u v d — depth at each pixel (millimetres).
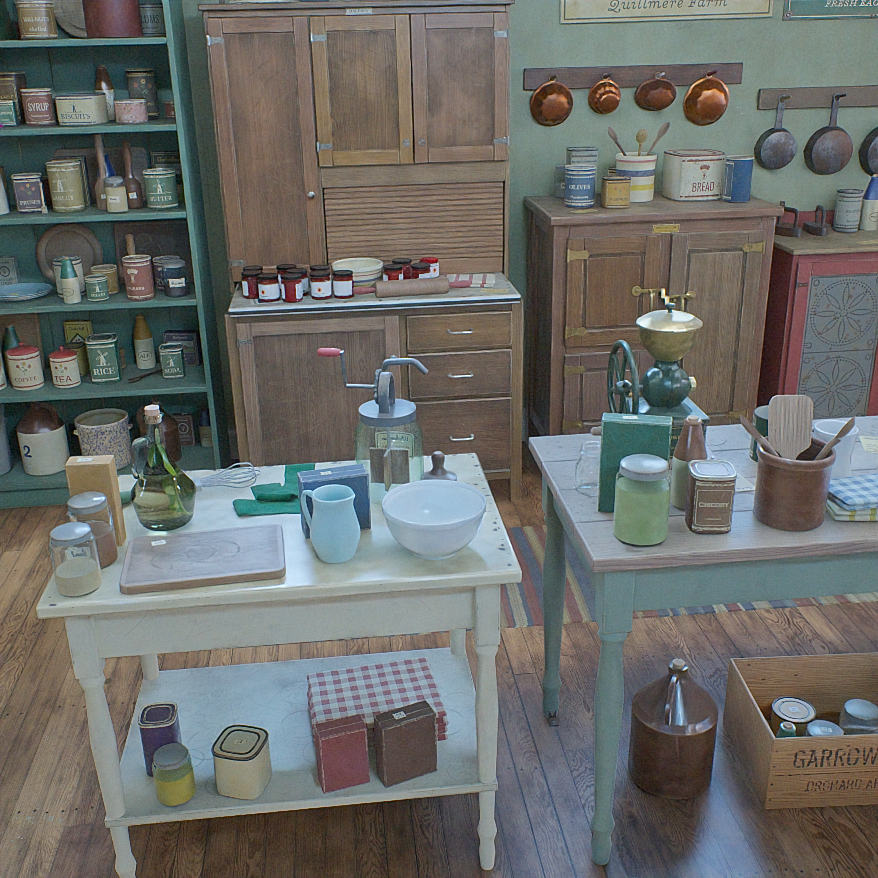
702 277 3737
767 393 4157
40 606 1781
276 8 3396
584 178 3691
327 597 1892
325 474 1977
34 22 3380
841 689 2590
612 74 3914
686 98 3976
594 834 2163
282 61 3470
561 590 2500
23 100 3476
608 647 1973
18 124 3525
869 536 1914
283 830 2299
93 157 3777
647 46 3911
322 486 1912
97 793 2426
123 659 2950
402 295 3521
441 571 1864
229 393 4246
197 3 3679
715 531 1929
